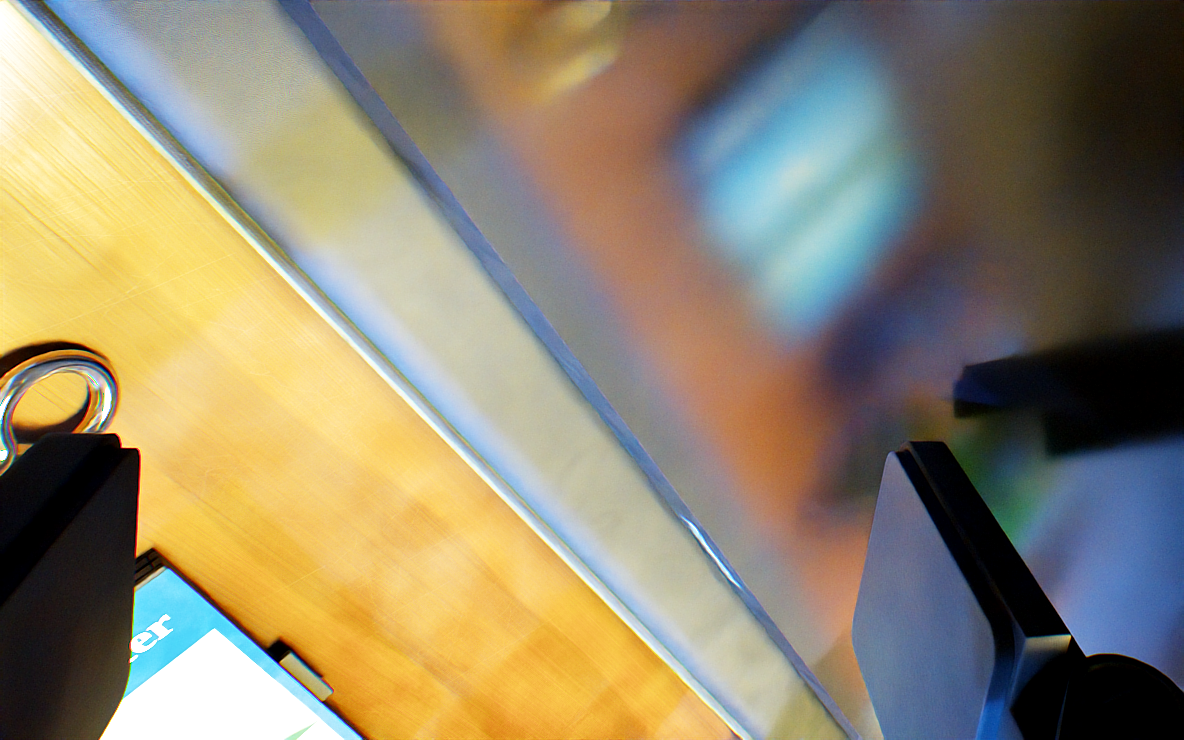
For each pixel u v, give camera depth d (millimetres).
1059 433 109
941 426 131
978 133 81
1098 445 104
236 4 241
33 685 80
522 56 141
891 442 149
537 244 217
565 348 289
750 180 117
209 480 372
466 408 326
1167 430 93
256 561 395
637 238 164
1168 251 75
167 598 359
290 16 251
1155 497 104
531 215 202
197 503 371
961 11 72
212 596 385
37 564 78
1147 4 60
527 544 503
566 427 360
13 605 75
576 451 367
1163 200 71
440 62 170
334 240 275
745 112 106
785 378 163
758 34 93
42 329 318
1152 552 114
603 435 375
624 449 386
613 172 149
